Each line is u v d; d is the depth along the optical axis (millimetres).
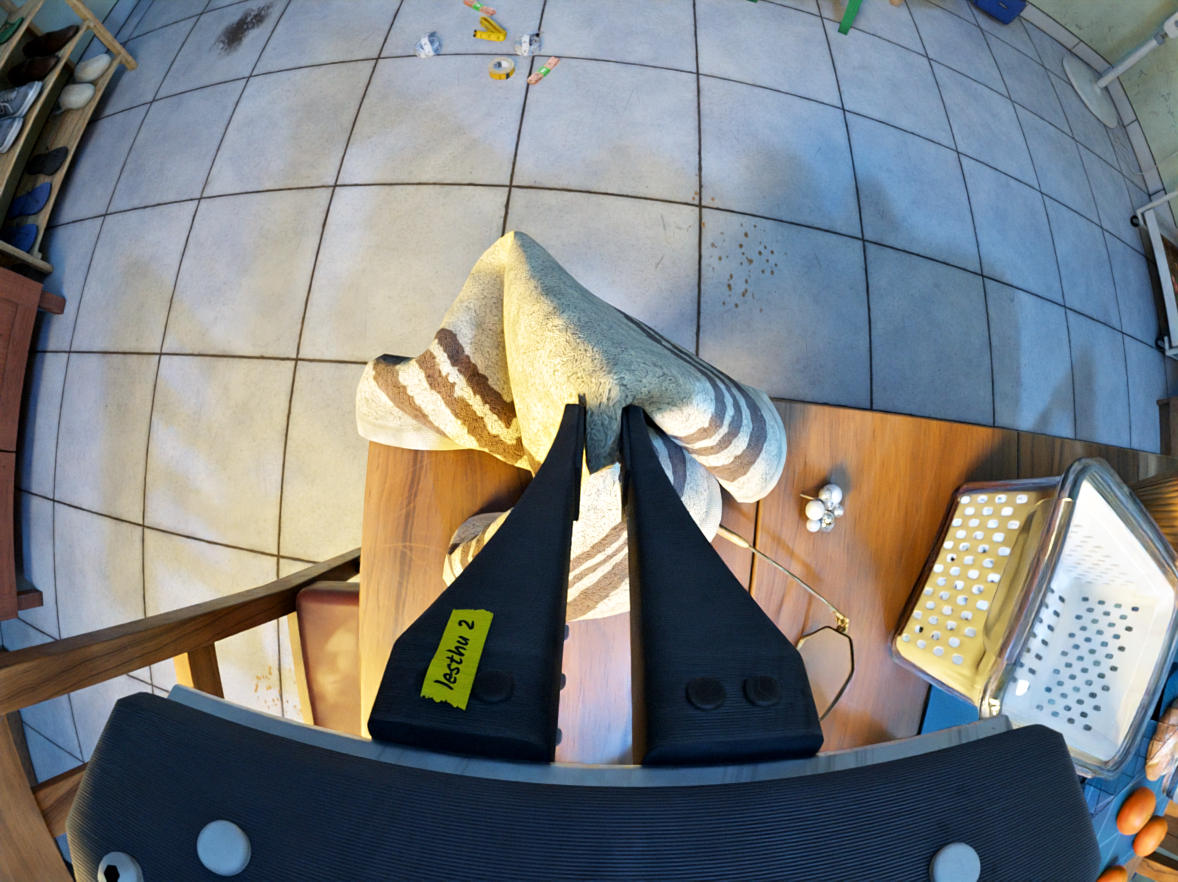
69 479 910
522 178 1025
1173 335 1011
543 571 71
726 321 1020
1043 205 1122
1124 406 1085
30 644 851
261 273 981
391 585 223
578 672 224
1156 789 228
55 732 829
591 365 123
